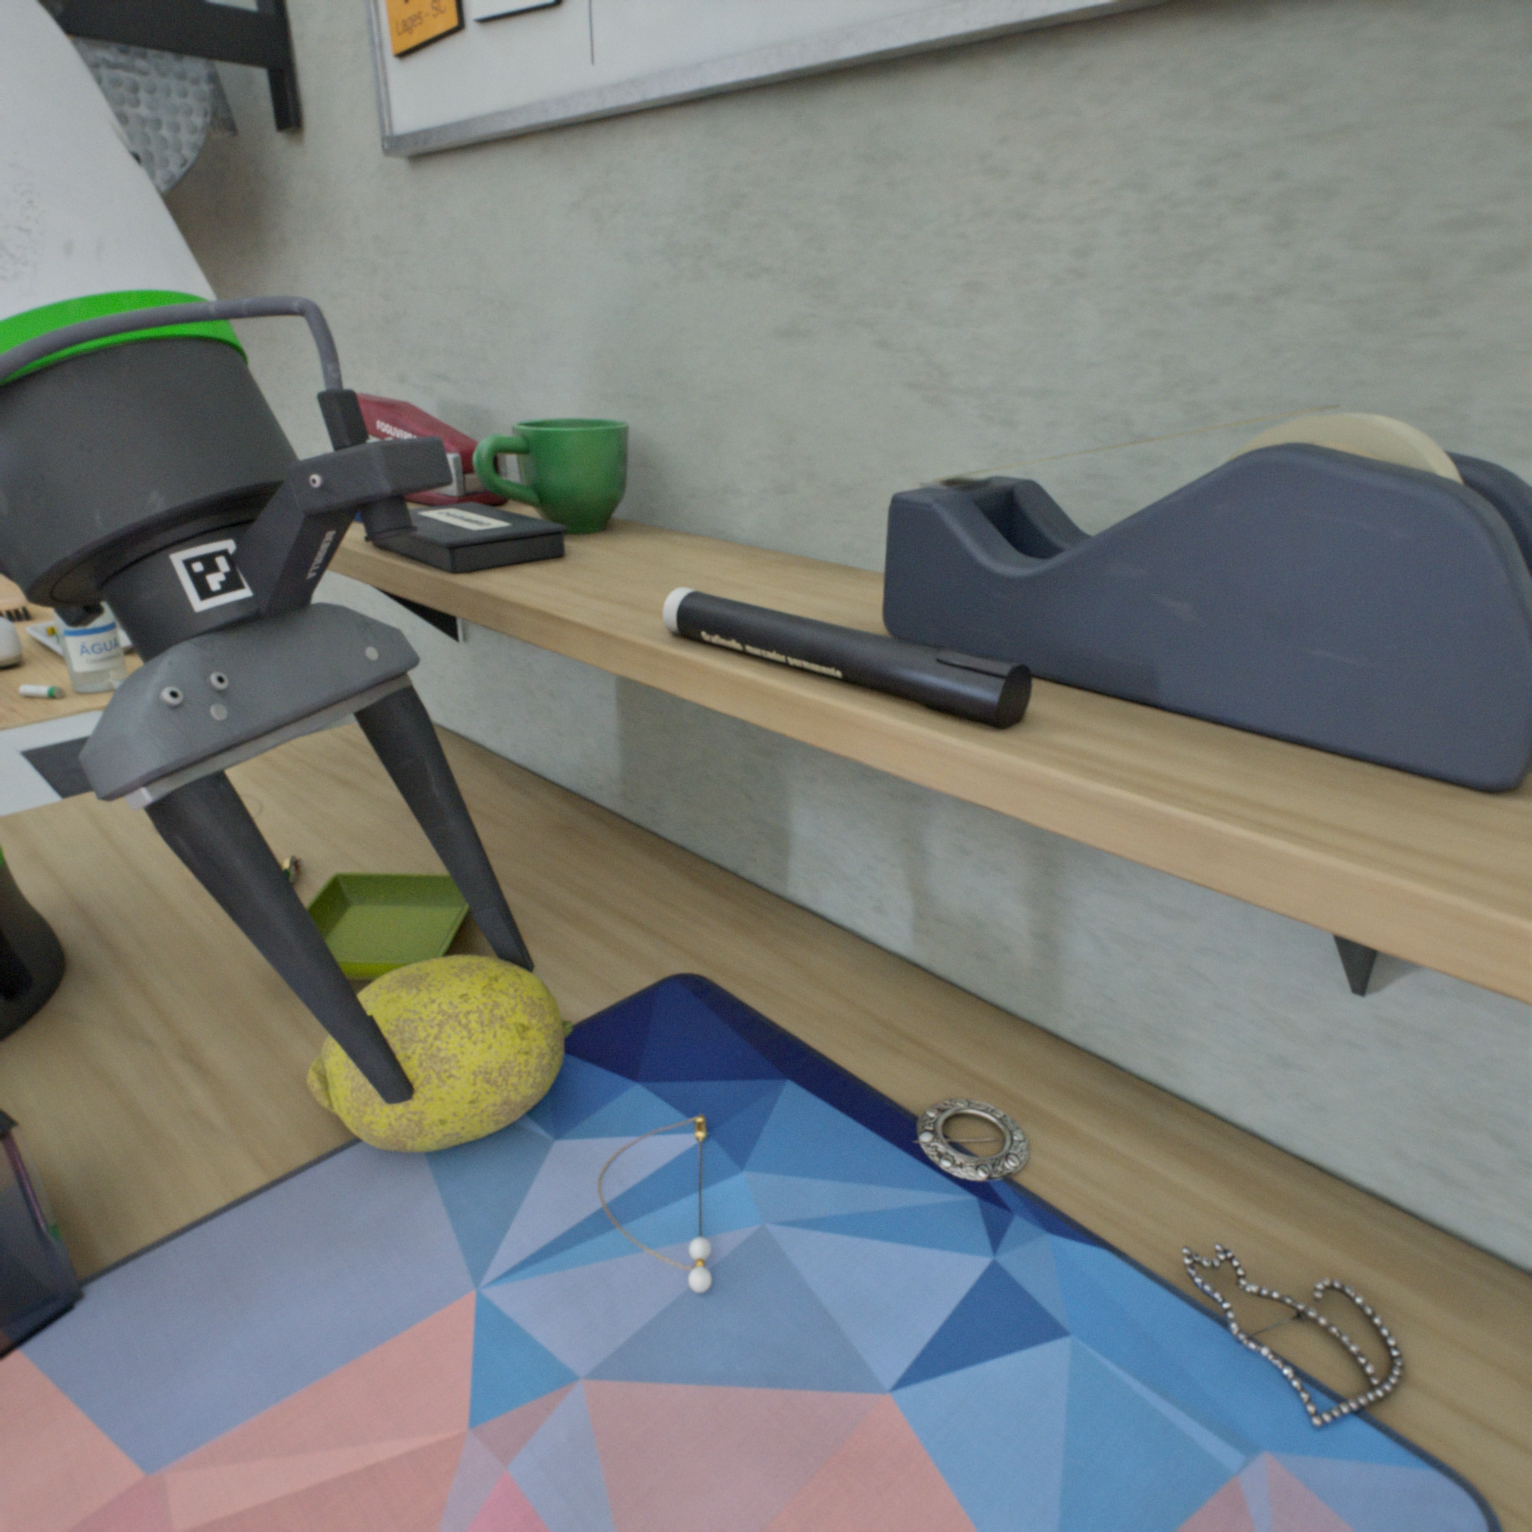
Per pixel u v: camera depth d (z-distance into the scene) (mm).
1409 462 259
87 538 308
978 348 408
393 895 565
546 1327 332
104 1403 308
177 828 320
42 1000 486
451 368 679
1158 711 300
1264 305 333
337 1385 314
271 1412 306
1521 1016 339
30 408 300
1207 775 257
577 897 584
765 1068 449
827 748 314
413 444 317
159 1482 287
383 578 495
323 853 630
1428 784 253
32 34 310
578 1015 485
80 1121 418
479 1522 278
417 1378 316
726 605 347
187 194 893
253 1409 307
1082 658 312
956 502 337
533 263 588
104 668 1242
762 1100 431
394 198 669
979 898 489
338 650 382
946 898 504
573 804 697
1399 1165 383
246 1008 487
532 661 713
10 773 950
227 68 777
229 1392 311
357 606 890
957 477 372
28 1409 306
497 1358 322
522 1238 365
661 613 398
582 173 538
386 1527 277
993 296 397
